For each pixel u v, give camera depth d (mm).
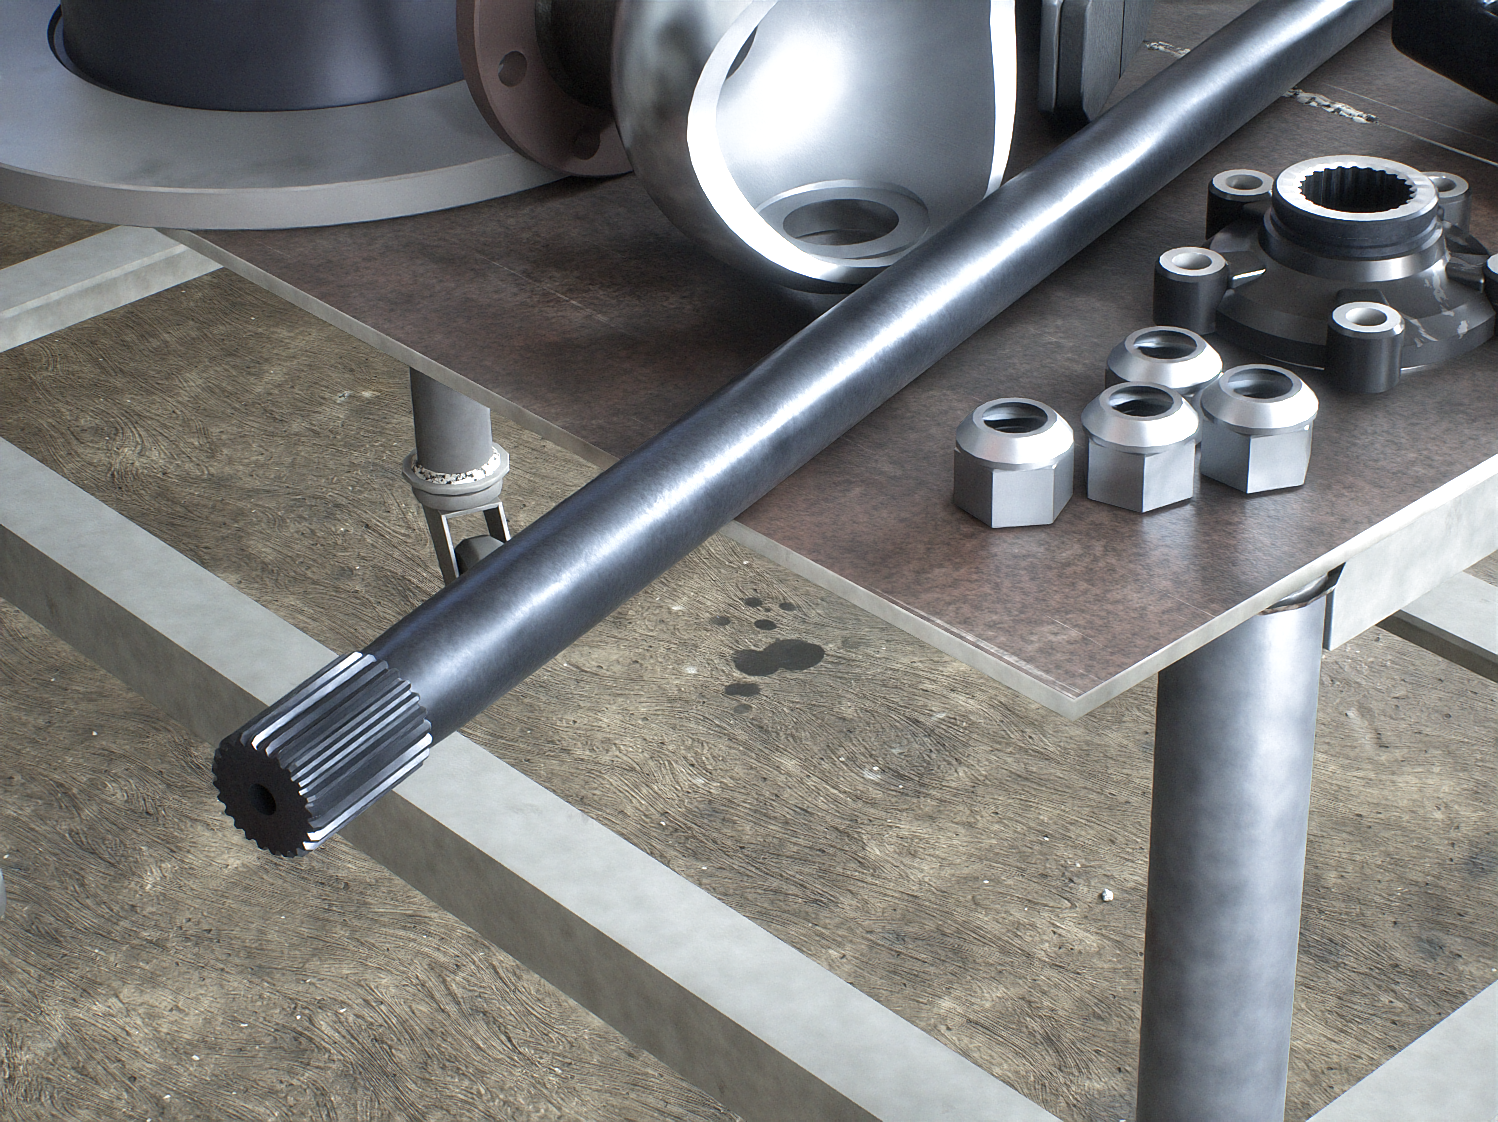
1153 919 871
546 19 967
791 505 836
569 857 1127
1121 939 1562
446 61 1049
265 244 979
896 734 1718
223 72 1032
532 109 979
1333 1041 1493
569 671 1779
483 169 995
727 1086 1067
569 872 1119
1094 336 913
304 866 1630
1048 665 768
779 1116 1049
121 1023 1526
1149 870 870
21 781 1700
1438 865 1606
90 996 1544
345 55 1031
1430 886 1592
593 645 1801
